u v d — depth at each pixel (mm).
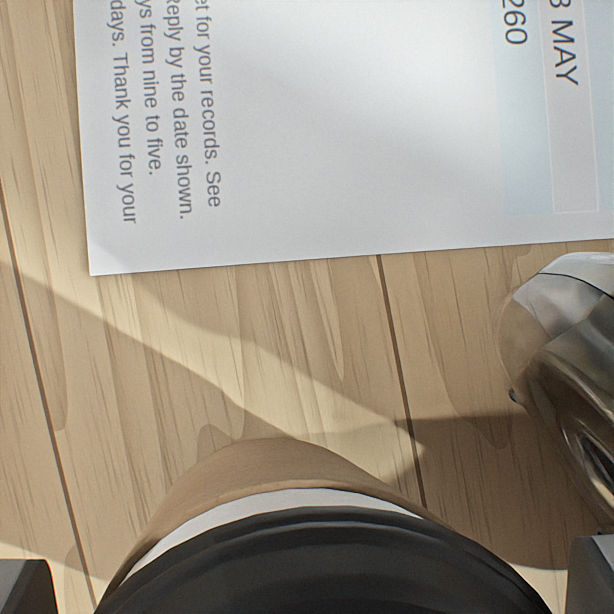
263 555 96
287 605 89
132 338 191
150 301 191
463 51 195
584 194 200
